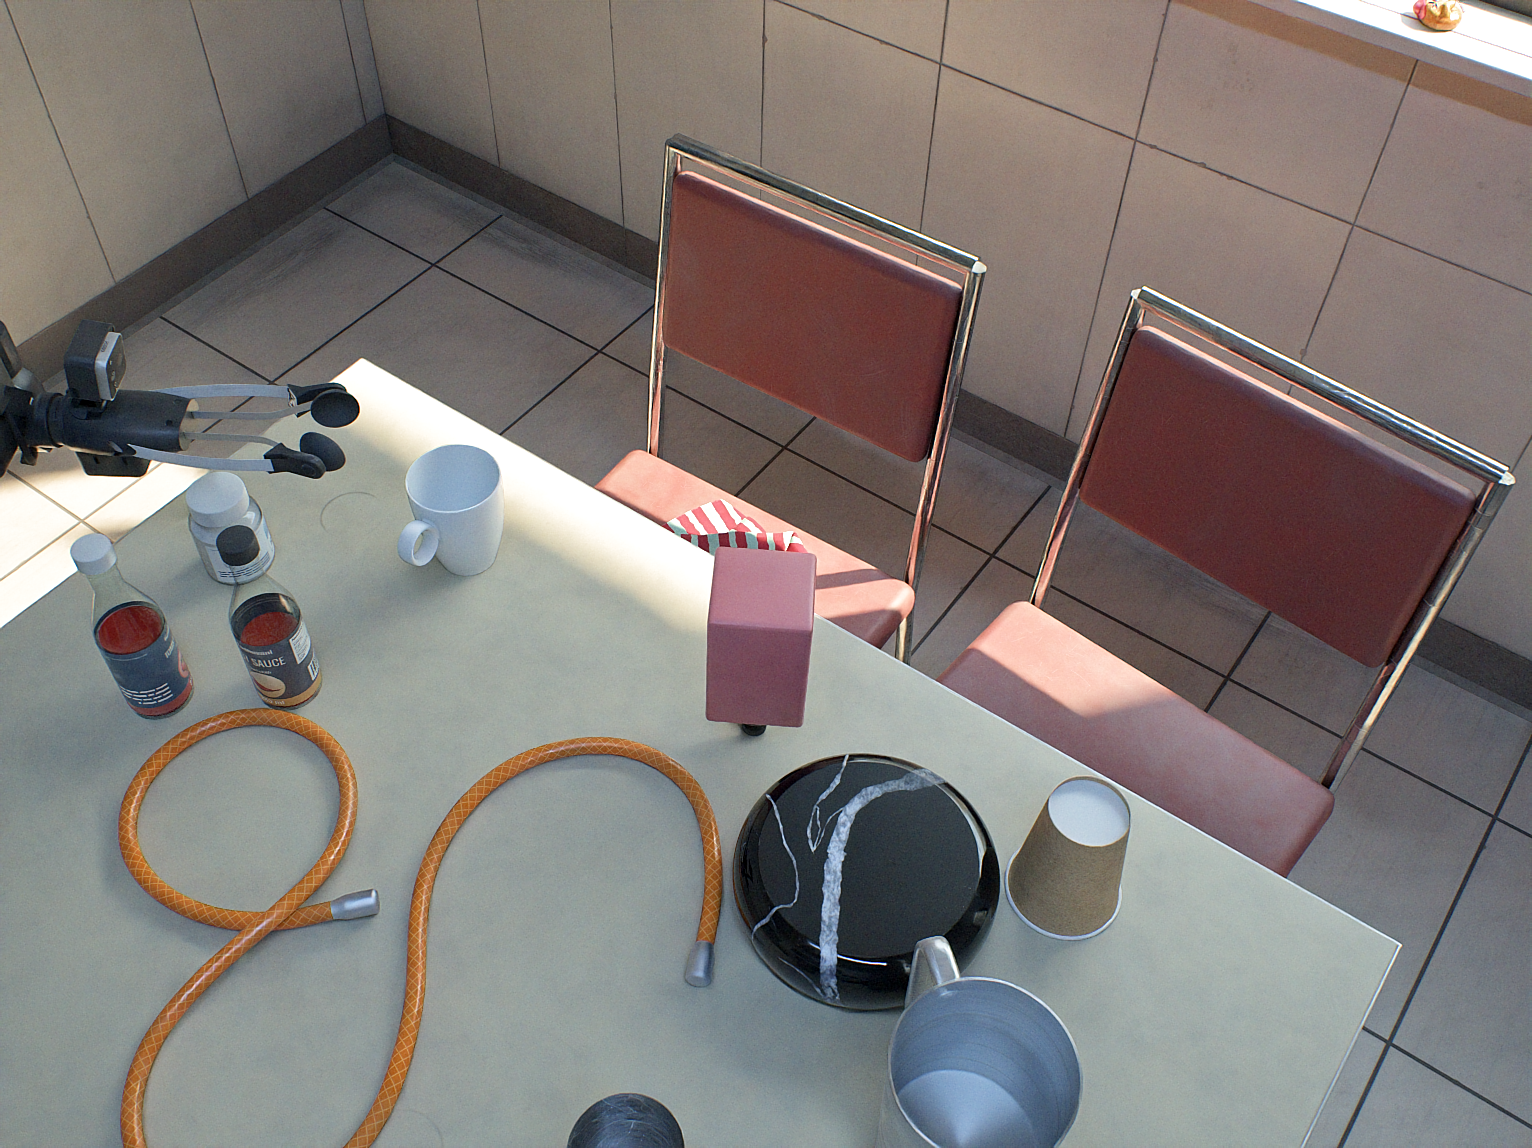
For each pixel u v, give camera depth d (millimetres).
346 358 2652
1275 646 2275
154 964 1120
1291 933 1151
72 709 1264
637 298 2768
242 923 1128
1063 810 1094
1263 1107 1064
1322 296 1969
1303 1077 1079
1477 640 2171
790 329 1626
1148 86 1928
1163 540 1552
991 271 2281
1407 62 1713
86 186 2475
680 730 1260
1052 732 1606
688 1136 1045
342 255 2834
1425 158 1771
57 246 2482
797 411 2584
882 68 2163
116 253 2586
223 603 1339
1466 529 1340
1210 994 1118
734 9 2258
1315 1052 1091
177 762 1233
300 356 2653
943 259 1480
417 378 2622
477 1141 1040
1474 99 1695
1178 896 1169
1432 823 2082
